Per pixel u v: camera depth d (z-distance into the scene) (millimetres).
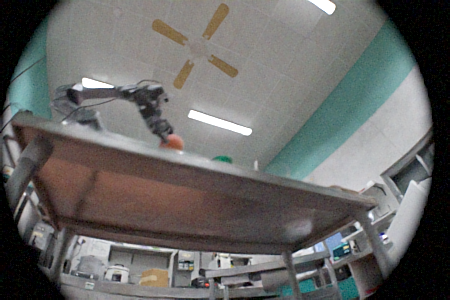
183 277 2188
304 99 3239
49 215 599
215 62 2284
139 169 452
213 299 1269
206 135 3676
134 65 2667
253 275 1663
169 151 451
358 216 684
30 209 1915
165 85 2920
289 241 959
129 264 2394
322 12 2285
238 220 731
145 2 2124
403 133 1927
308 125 3502
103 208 619
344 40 2548
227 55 2663
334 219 809
